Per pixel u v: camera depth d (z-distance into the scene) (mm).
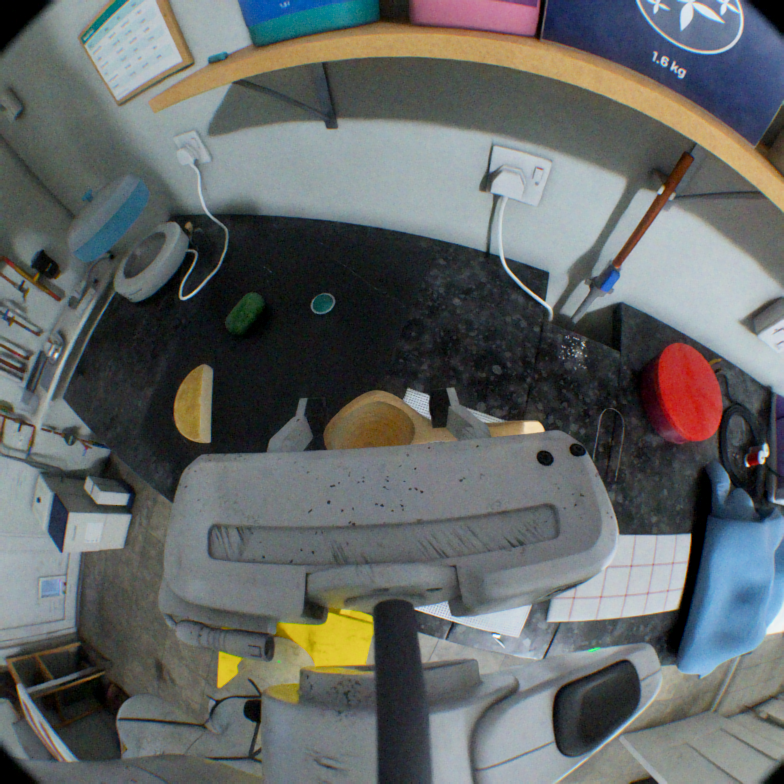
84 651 938
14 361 677
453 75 236
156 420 465
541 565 82
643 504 368
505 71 209
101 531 1052
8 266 510
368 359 469
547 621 331
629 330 458
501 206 395
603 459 397
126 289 509
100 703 785
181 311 540
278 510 111
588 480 110
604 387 430
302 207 561
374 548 102
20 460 723
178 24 140
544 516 107
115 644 1009
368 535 106
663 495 368
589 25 72
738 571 244
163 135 380
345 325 491
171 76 240
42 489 847
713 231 247
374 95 290
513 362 453
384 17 167
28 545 773
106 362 525
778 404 348
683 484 368
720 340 400
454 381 450
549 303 585
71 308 886
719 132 66
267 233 584
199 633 81
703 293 346
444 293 499
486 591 80
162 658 1010
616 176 275
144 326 542
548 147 287
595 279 428
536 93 222
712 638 219
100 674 864
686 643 246
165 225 568
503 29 98
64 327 853
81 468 1194
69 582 1049
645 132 196
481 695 52
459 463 125
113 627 1050
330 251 547
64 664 761
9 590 551
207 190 554
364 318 492
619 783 518
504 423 184
